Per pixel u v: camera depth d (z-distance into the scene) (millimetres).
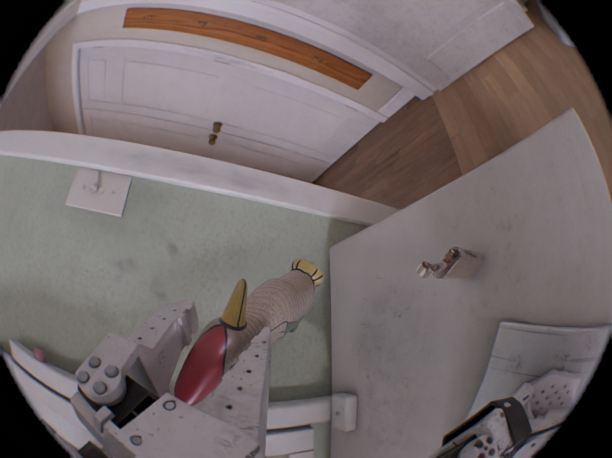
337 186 2024
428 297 275
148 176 377
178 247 380
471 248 237
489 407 100
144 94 1318
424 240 297
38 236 254
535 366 125
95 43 804
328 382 413
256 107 1546
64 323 245
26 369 122
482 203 231
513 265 188
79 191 314
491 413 85
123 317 304
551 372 99
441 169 1188
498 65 836
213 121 1635
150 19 821
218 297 384
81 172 322
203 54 1120
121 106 1360
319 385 404
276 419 303
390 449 242
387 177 1544
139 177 377
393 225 348
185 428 54
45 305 232
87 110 1291
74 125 1377
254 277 422
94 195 327
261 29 1017
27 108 714
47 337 214
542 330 133
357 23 884
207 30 980
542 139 162
